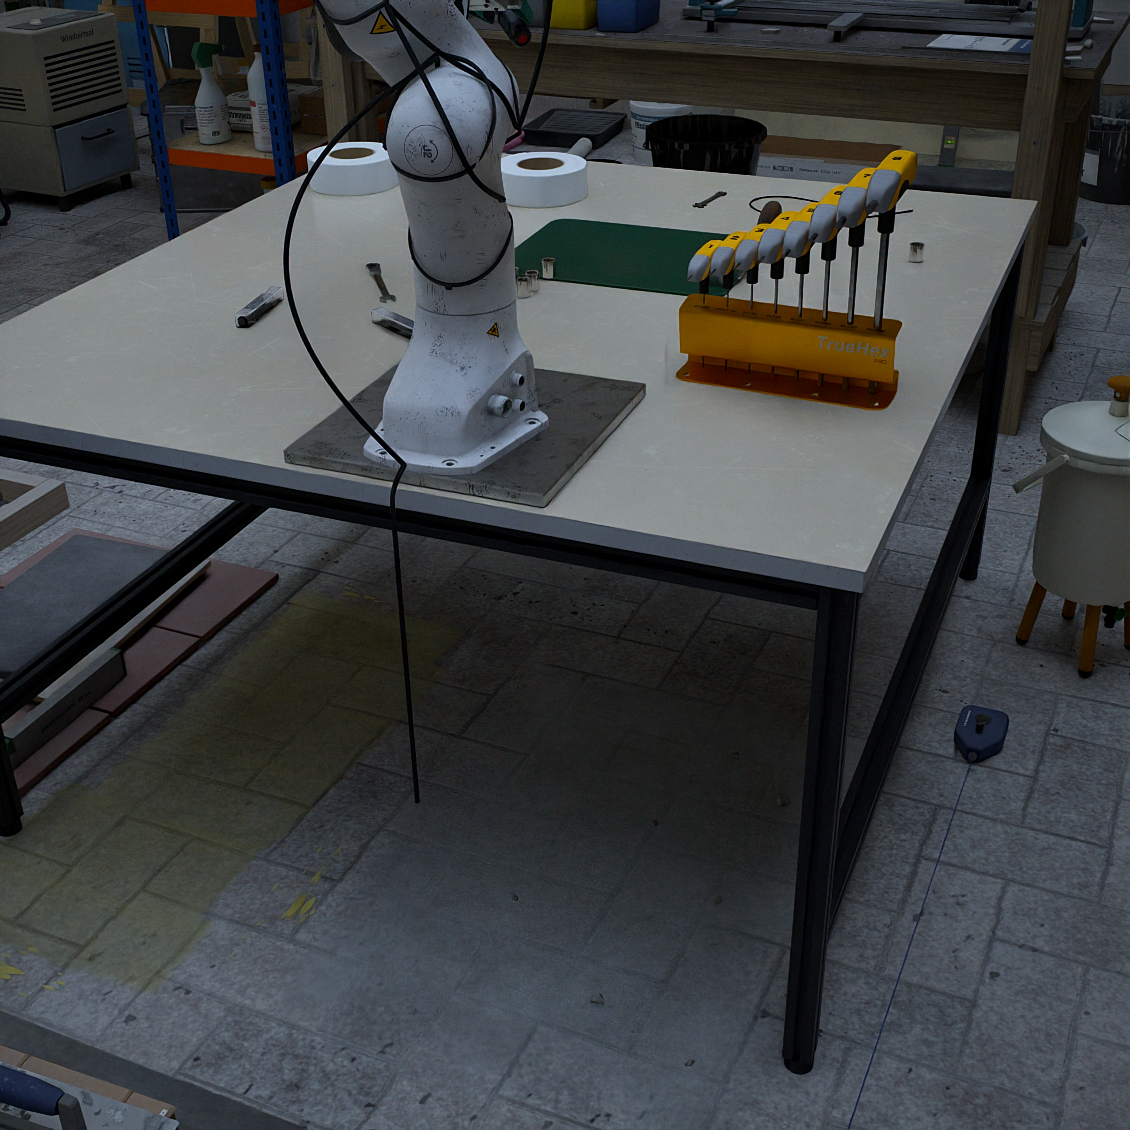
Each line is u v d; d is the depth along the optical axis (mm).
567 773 2283
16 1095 1484
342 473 1610
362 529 2983
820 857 1602
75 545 2806
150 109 3748
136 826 2194
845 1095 1744
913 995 1877
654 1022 1846
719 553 1458
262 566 2860
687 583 1502
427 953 1957
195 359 1906
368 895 2055
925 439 1656
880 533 1470
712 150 3595
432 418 1567
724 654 2563
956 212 2395
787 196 2482
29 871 2112
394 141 1435
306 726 2403
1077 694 2439
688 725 2385
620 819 2186
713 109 5478
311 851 2138
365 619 2685
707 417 1719
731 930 1983
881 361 1720
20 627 2554
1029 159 2955
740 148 3612
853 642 1485
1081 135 3463
